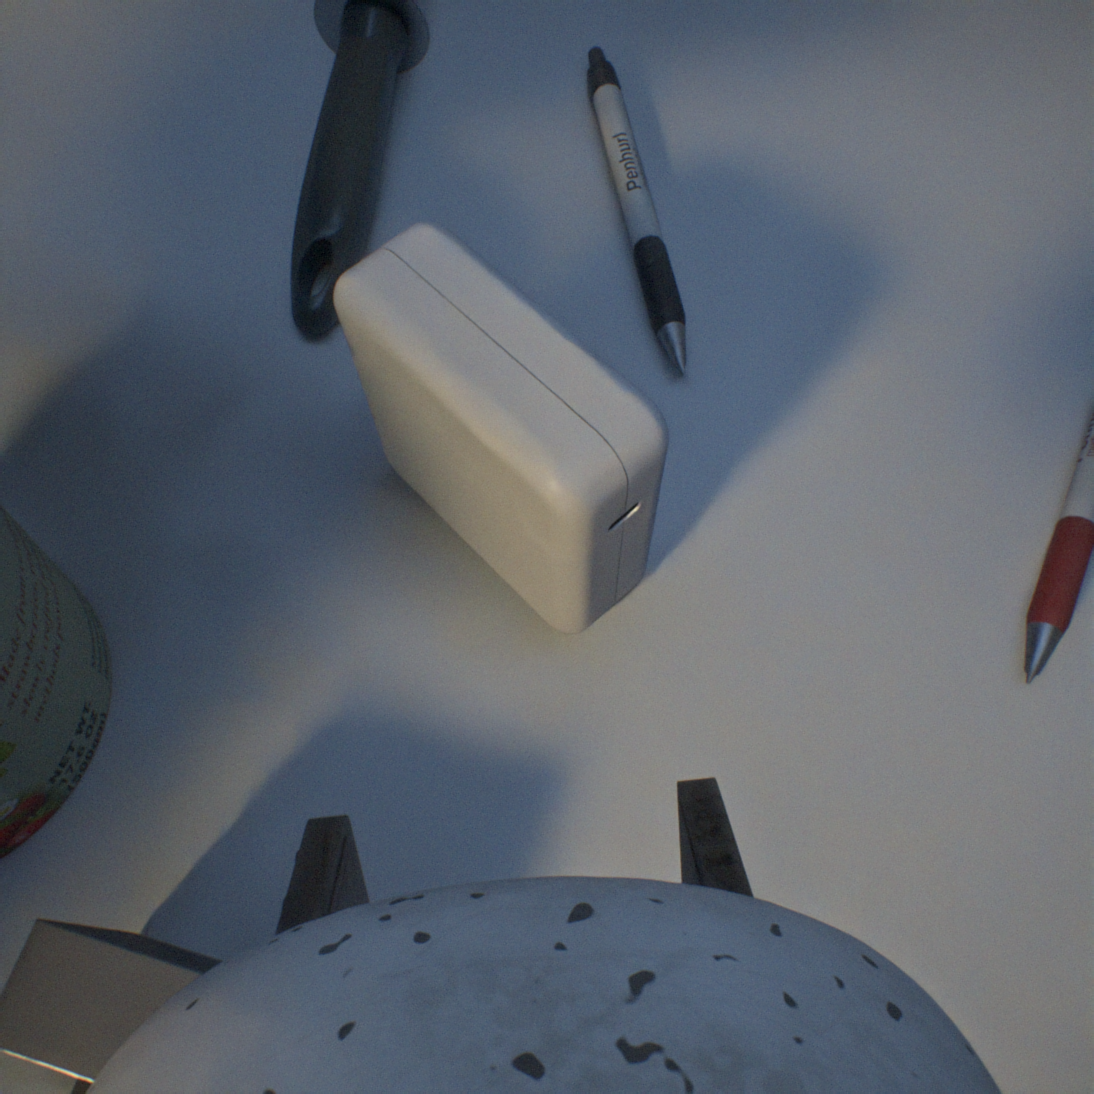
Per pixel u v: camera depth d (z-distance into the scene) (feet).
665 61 1.131
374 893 0.744
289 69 1.142
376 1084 0.179
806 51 1.132
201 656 0.831
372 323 0.656
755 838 0.755
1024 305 0.967
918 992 0.231
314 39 1.163
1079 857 0.743
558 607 0.757
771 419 0.918
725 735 0.790
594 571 0.703
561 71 1.128
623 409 0.611
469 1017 0.190
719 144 1.072
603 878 0.237
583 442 0.601
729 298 0.981
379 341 0.658
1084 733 0.783
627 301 0.982
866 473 0.890
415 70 1.136
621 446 0.606
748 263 0.999
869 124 1.079
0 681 0.637
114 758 0.795
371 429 0.925
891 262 0.995
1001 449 0.898
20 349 0.976
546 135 1.085
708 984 0.199
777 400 0.927
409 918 0.222
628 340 0.962
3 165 1.087
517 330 0.640
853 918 0.728
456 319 0.645
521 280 0.997
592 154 1.071
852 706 0.798
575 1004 0.191
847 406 0.922
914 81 1.106
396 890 0.745
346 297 0.665
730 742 0.787
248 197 1.056
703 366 0.946
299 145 1.088
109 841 0.766
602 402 0.614
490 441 0.619
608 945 0.207
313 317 0.938
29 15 1.195
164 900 0.746
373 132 0.998
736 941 0.214
